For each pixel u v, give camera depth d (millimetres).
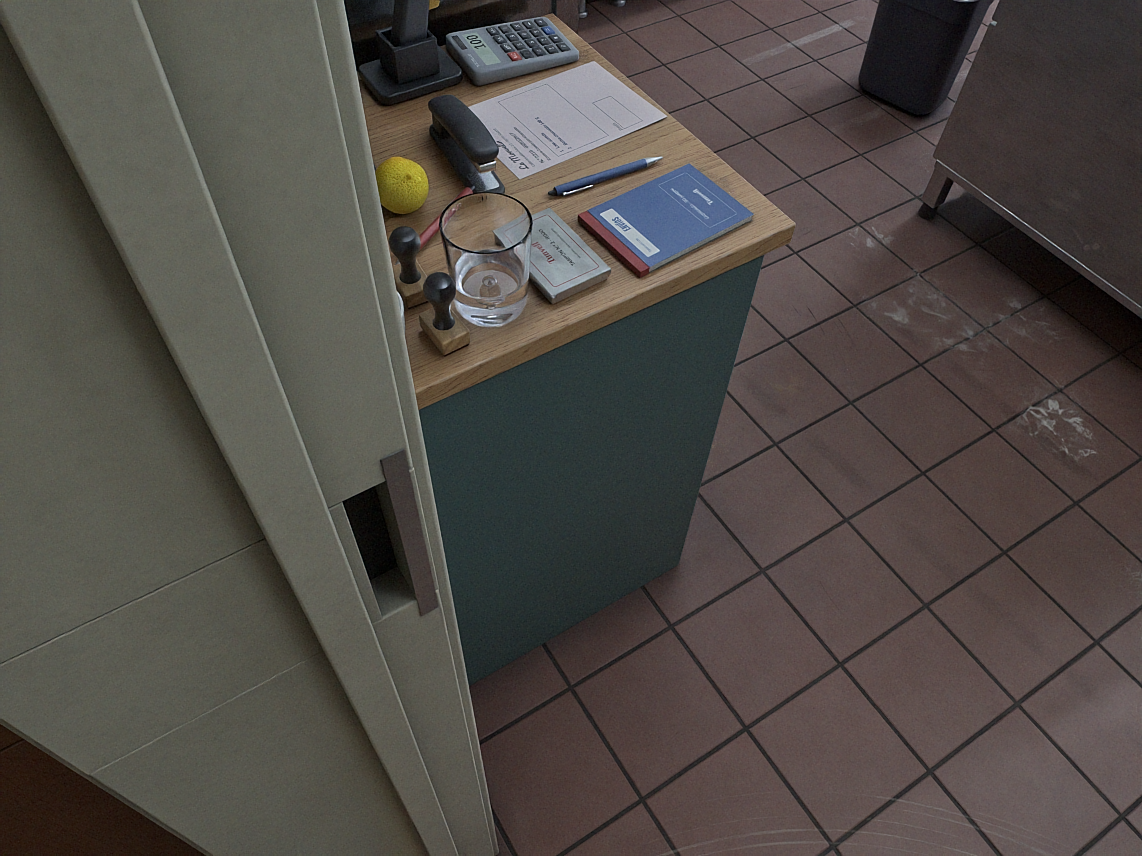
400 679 567
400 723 589
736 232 911
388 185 866
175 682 422
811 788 1306
